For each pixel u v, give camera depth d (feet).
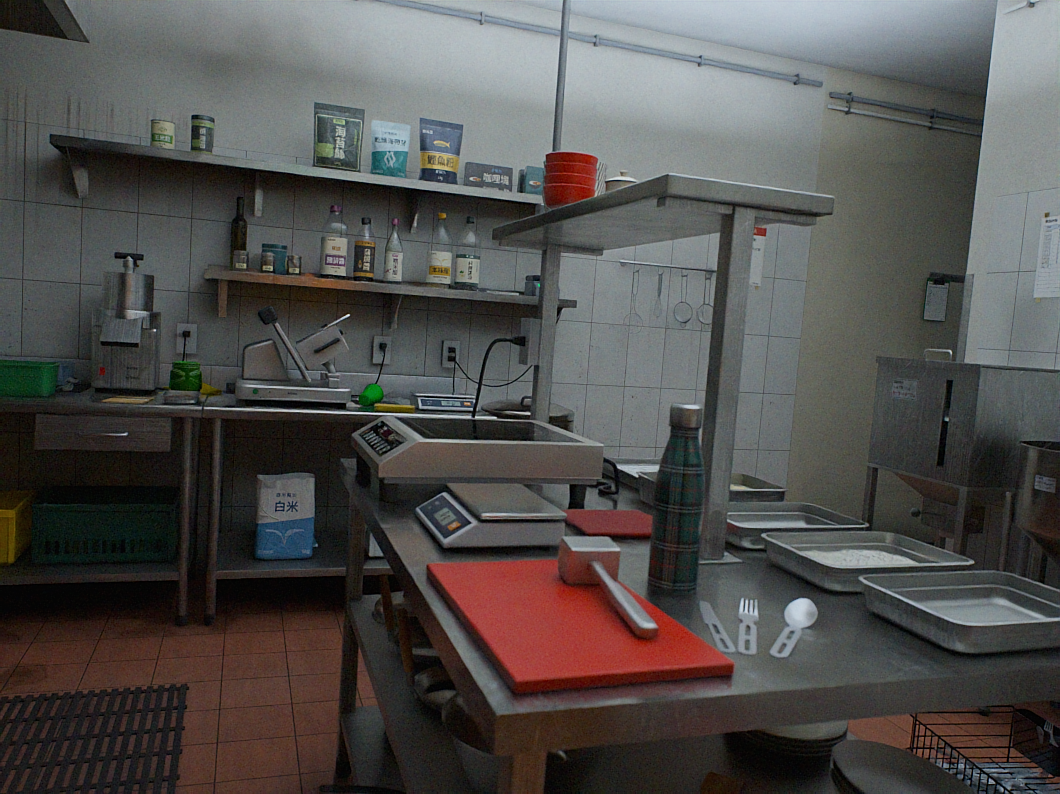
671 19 12.688
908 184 15.072
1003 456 9.347
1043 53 10.378
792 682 2.964
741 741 4.879
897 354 15.385
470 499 4.664
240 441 11.872
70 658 8.872
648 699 2.741
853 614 3.776
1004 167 10.850
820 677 3.027
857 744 4.408
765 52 13.829
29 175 10.716
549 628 3.184
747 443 14.555
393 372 12.463
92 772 6.728
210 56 11.241
